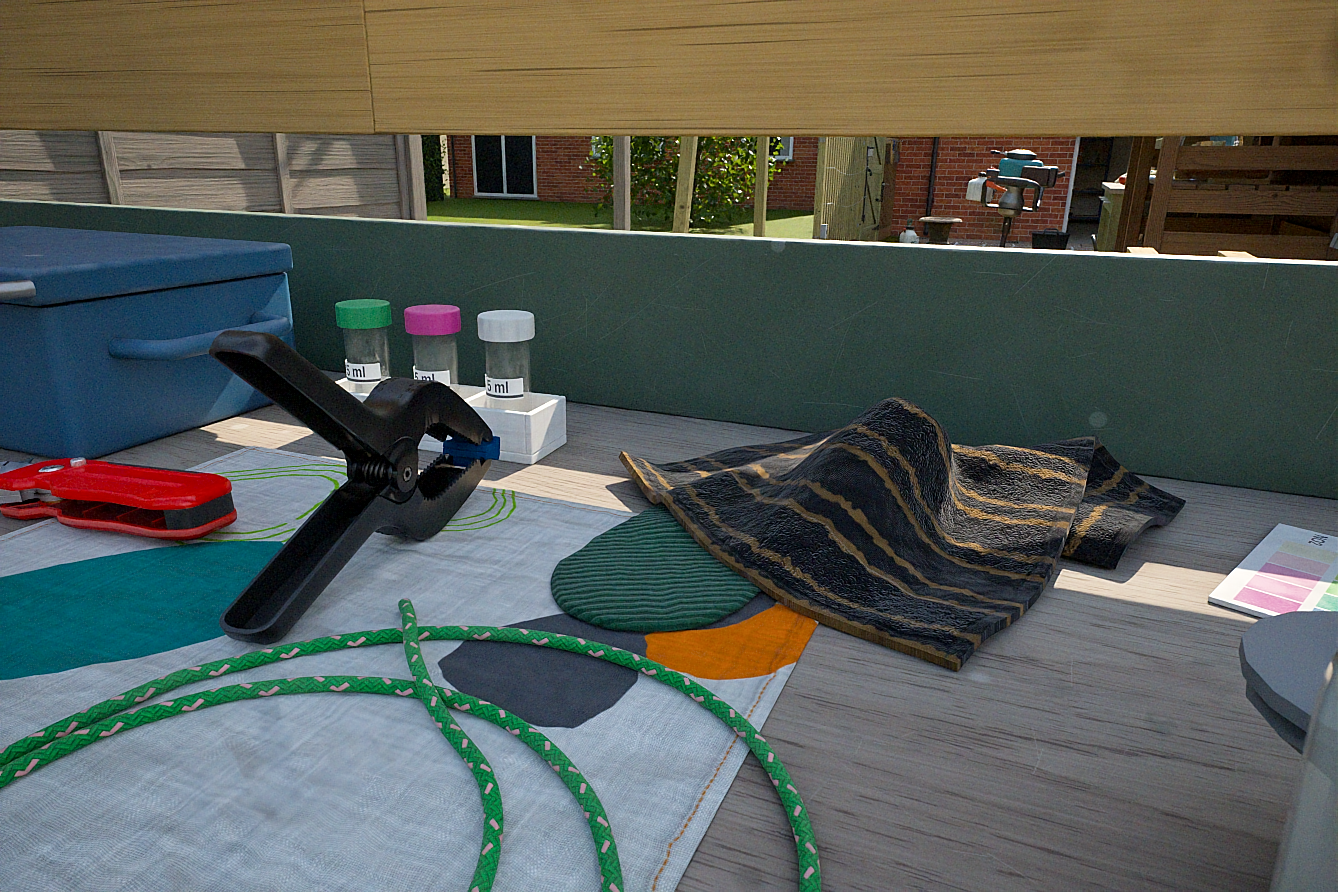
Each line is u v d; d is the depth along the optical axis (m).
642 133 0.570
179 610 0.343
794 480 0.406
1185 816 0.244
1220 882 0.222
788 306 0.556
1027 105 0.482
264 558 0.387
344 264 0.683
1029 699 0.295
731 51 0.534
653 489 0.448
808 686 0.300
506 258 0.625
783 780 0.247
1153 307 0.479
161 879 0.218
